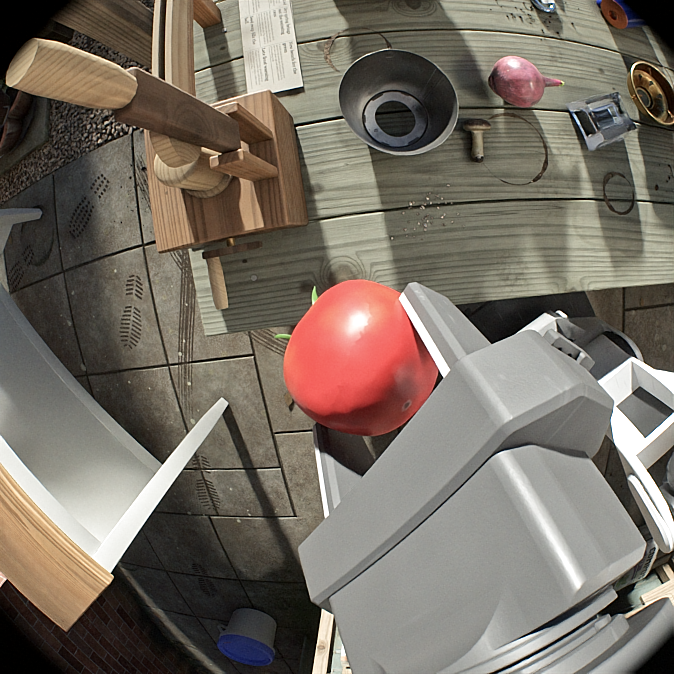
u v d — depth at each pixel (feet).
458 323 0.442
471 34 1.322
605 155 1.423
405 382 0.471
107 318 4.502
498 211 1.560
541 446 0.272
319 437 0.569
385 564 0.313
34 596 2.194
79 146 3.879
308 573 0.392
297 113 1.500
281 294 1.725
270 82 1.454
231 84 1.468
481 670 0.178
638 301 3.960
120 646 5.090
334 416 0.471
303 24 1.364
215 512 5.205
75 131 3.824
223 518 5.213
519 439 0.262
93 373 4.765
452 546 0.262
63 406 3.684
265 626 5.568
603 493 0.262
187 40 1.066
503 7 1.247
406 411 0.495
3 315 3.617
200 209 1.243
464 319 0.475
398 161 1.536
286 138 1.321
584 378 0.278
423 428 0.321
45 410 3.414
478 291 1.662
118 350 4.612
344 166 1.557
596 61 1.270
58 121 3.764
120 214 4.115
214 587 5.761
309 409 0.488
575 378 0.263
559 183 1.494
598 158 1.433
